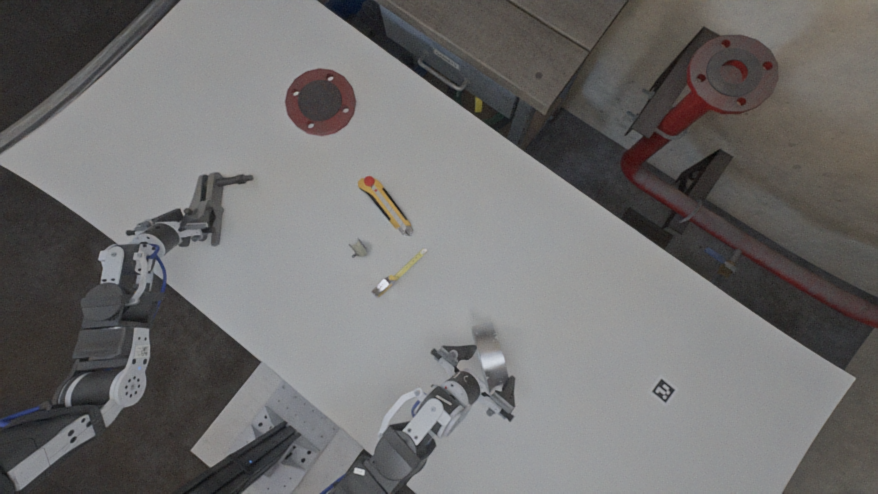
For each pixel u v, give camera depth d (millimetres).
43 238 1807
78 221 1818
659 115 1138
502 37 1003
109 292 767
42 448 642
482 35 1004
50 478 1669
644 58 1387
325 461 1215
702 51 930
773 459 942
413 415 710
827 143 1273
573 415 956
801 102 1207
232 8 1124
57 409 697
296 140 1065
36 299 1768
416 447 651
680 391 963
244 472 925
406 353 979
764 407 958
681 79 1154
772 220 1682
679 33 1238
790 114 1254
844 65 1086
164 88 1089
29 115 1660
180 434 1679
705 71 923
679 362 973
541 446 946
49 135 1068
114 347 748
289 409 1229
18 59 1929
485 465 940
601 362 974
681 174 1744
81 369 760
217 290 1005
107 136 1068
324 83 1070
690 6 1155
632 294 998
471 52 997
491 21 1009
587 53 994
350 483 655
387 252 1018
